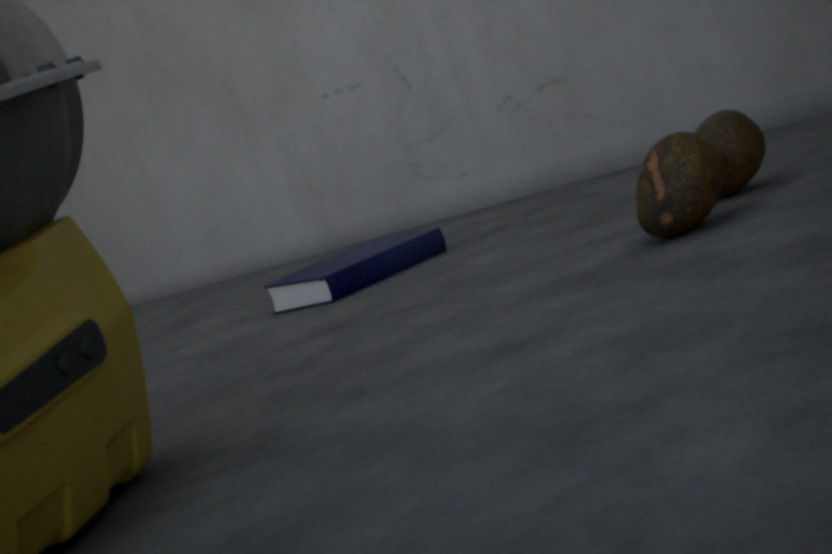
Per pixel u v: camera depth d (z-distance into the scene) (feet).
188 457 2.318
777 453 1.212
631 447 1.416
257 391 2.849
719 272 2.304
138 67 8.151
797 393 1.384
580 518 1.238
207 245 8.253
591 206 4.472
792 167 3.520
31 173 2.042
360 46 6.641
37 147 2.057
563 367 1.972
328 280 4.263
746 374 1.543
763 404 1.391
